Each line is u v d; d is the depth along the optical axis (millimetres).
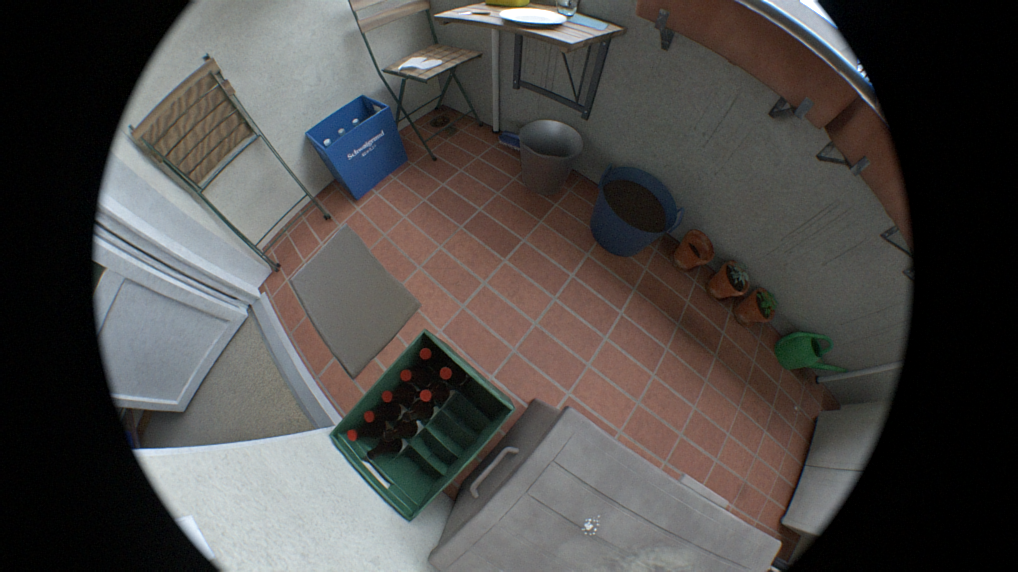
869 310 403
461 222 1091
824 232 484
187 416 625
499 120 1308
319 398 764
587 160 1135
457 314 927
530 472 357
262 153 788
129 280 315
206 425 634
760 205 653
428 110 1445
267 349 829
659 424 754
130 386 336
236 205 798
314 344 856
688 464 676
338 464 441
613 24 562
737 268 816
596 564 270
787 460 601
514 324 915
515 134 1226
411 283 973
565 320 922
